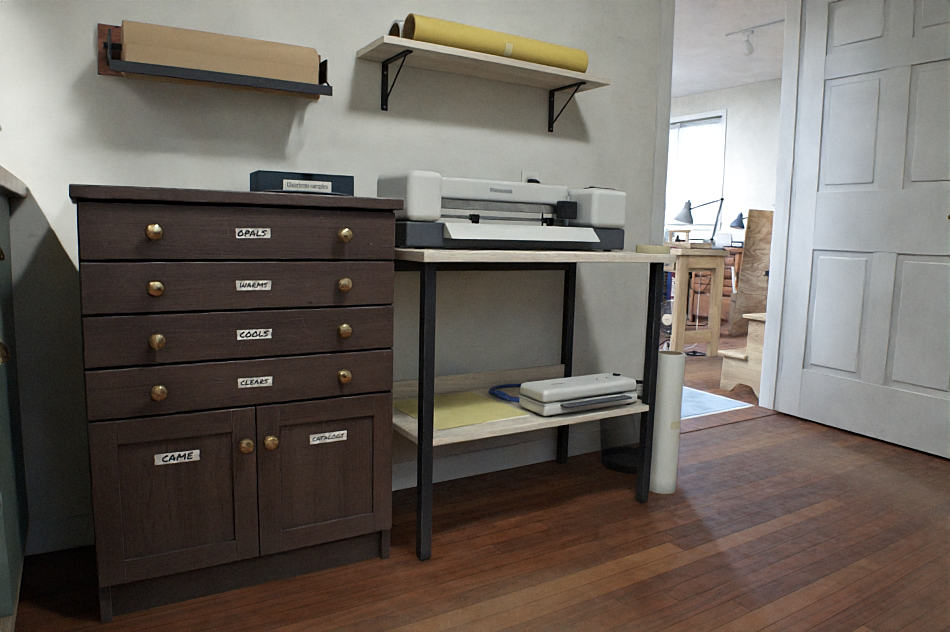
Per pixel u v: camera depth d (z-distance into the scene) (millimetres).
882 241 2691
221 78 1546
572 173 2349
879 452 2591
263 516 1464
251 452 1434
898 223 2630
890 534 1845
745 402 3374
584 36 2307
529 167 2250
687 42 5342
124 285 1265
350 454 1567
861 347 2799
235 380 1399
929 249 2527
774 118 6438
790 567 1654
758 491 2169
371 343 1554
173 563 1372
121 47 1489
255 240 1387
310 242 1449
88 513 1655
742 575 1614
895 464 2448
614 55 2388
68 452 1620
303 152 1845
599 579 1588
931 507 2038
